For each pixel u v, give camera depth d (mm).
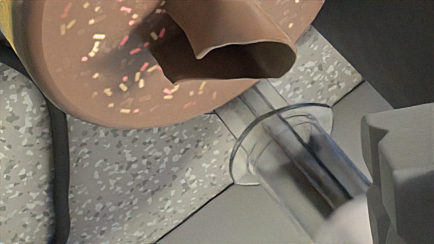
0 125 297
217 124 362
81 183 340
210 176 382
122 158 343
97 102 208
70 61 195
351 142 382
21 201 327
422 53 259
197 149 365
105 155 337
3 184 316
